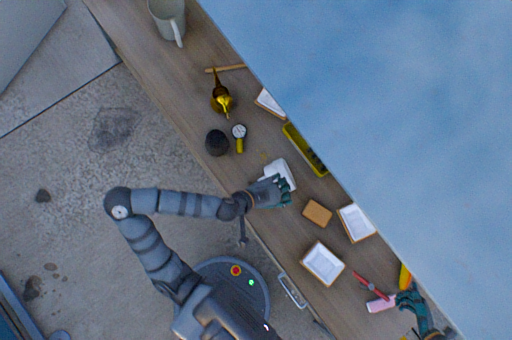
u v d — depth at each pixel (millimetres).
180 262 1255
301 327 2388
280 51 914
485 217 872
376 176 876
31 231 2409
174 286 1232
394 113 901
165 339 2344
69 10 2646
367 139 889
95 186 2469
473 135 901
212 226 2460
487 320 837
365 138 889
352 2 941
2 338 2102
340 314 1575
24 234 2405
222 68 1704
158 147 2525
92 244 2412
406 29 936
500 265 857
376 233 1633
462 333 831
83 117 2535
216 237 2451
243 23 921
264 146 1671
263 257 2444
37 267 2378
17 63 2519
